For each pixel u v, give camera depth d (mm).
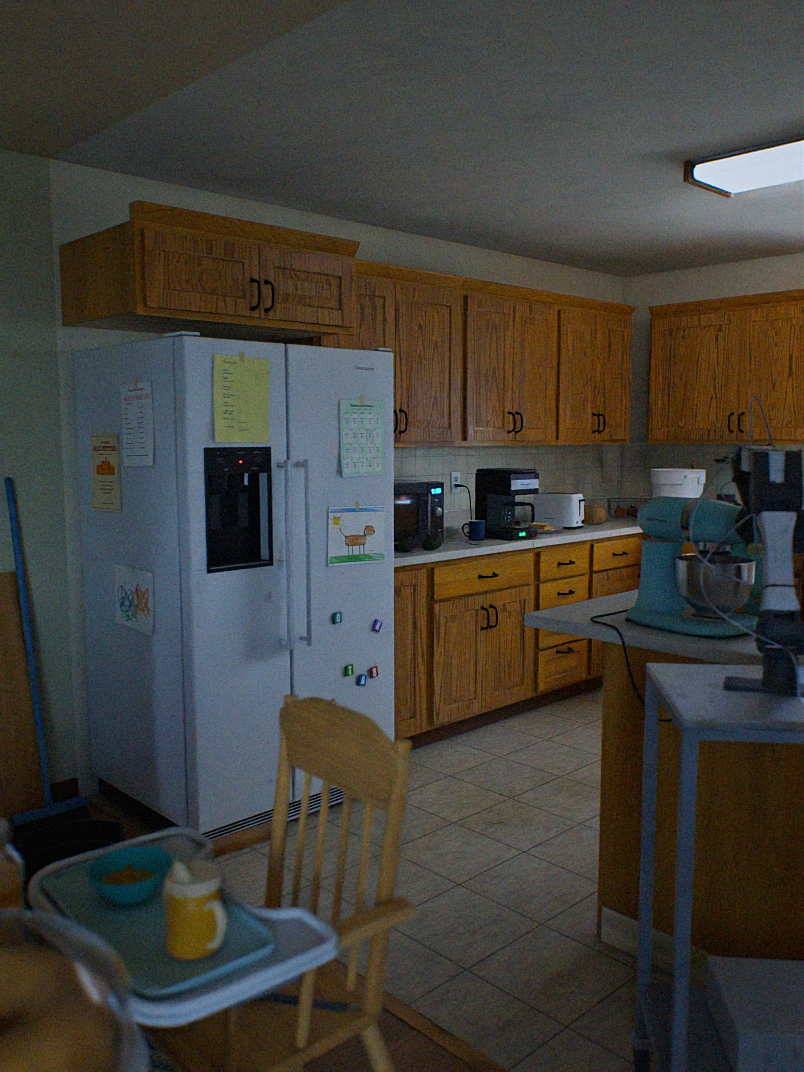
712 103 2794
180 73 2551
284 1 2127
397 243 4550
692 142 3170
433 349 4328
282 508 3173
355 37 2322
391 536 3544
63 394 3449
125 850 1391
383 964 1361
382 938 1356
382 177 3595
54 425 3435
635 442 5980
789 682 1720
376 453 3451
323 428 3268
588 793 3663
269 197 3896
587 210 4138
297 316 3428
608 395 5356
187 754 3050
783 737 1572
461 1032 2205
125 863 1385
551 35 2313
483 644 4301
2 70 2527
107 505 3317
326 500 3305
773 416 4979
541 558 4555
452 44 2365
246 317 3298
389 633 3580
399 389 4196
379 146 3206
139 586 3193
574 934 2634
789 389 4904
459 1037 2187
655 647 2359
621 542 5043
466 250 4896
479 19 2222
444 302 4351
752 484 1821
